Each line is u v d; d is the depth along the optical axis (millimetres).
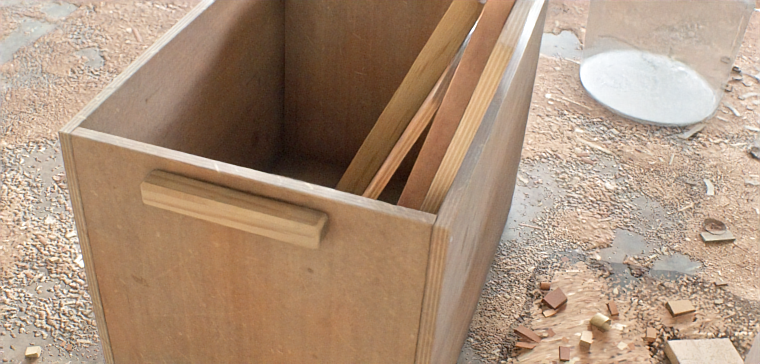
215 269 683
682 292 979
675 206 1108
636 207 1102
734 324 946
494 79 556
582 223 1072
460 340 865
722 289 990
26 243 990
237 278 681
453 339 794
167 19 1427
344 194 609
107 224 694
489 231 874
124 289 736
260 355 728
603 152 1193
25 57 1317
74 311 912
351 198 606
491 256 976
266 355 725
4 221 1017
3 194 1056
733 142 1234
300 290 666
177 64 791
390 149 817
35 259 970
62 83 1261
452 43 740
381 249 616
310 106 1080
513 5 595
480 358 895
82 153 656
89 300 926
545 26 1475
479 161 650
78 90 1248
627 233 1061
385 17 976
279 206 611
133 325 762
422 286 624
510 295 969
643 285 988
